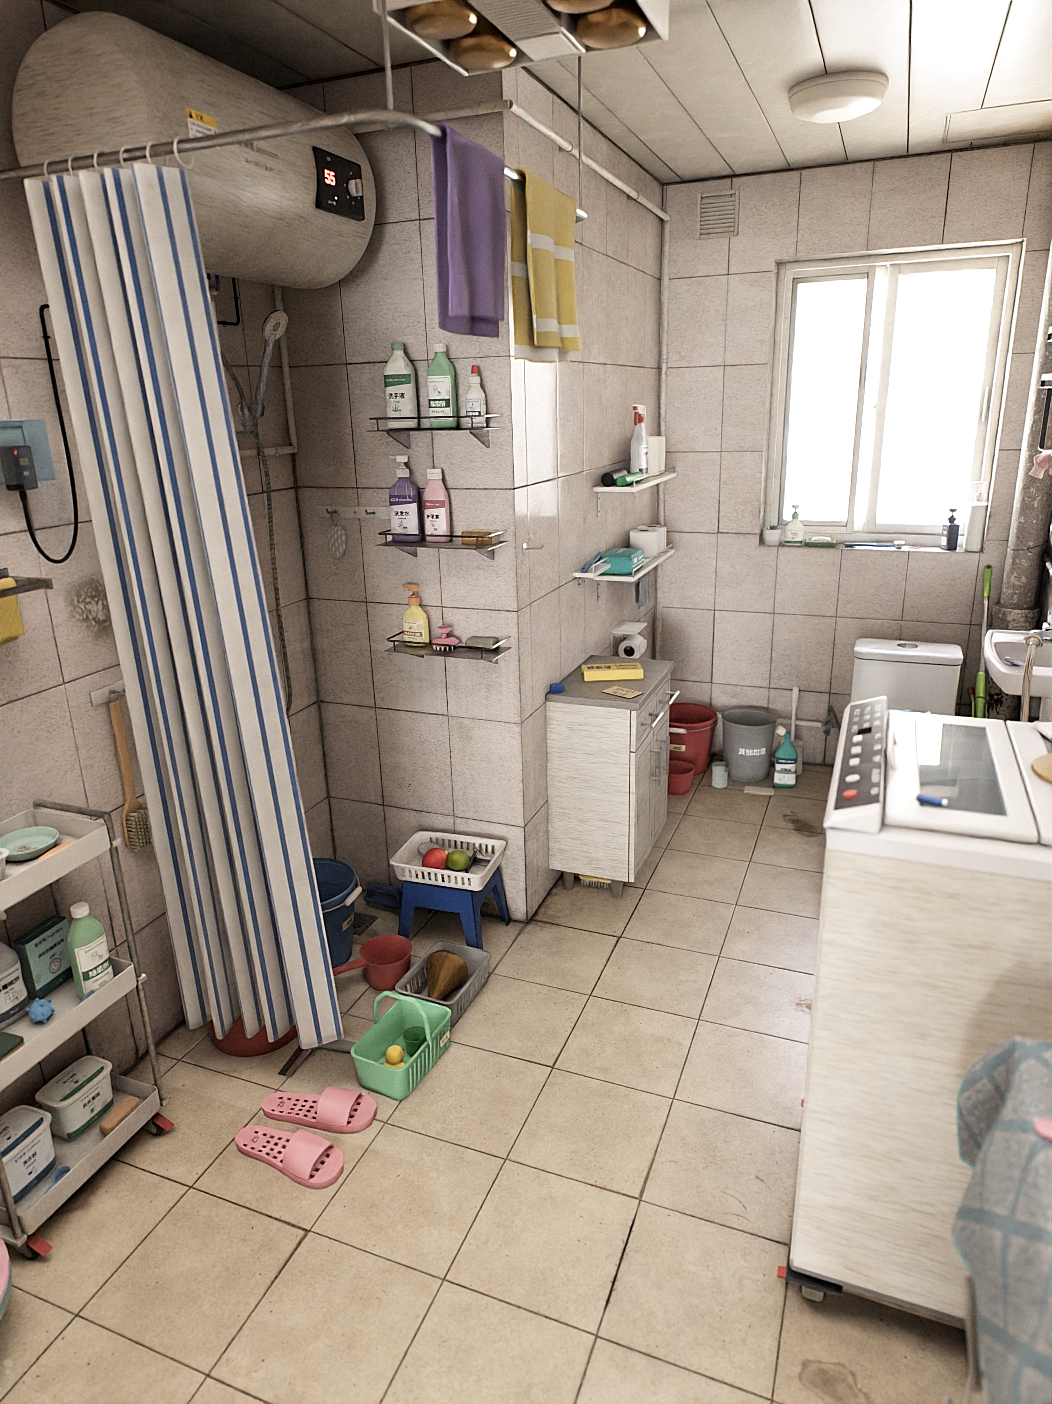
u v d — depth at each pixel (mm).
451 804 2791
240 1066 2245
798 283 3522
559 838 2916
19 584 1756
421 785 2812
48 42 1583
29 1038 1761
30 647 1872
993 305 3333
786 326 3579
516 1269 1700
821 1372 1506
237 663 1731
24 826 1872
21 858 1749
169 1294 1671
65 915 2019
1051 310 3027
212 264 1895
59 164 1570
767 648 3881
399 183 2267
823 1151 1465
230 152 1703
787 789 3718
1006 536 3410
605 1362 1532
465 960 2560
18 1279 1709
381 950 2606
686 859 3182
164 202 1468
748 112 2638
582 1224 1788
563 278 2008
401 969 2501
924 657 3338
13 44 1716
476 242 1591
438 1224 1798
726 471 3722
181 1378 1526
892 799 1338
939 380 3480
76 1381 1526
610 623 3381
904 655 3363
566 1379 1506
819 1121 1451
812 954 2624
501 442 2373
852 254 3373
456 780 2757
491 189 1634
